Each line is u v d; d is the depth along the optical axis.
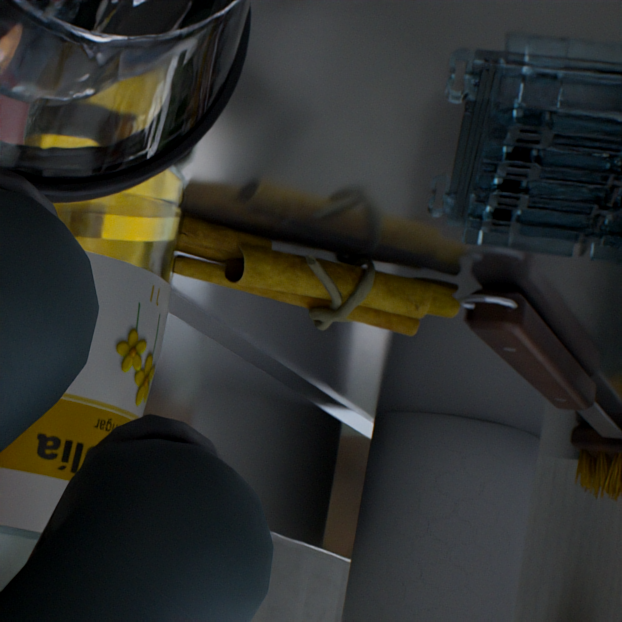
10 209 0.091
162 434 0.104
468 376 0.808
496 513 0.929
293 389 0.913
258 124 0.476
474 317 0.611
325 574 1.171
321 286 0.599
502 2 0.357
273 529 0.908
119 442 0.103
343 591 1.231
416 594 0.922
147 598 0.094
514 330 0.608
